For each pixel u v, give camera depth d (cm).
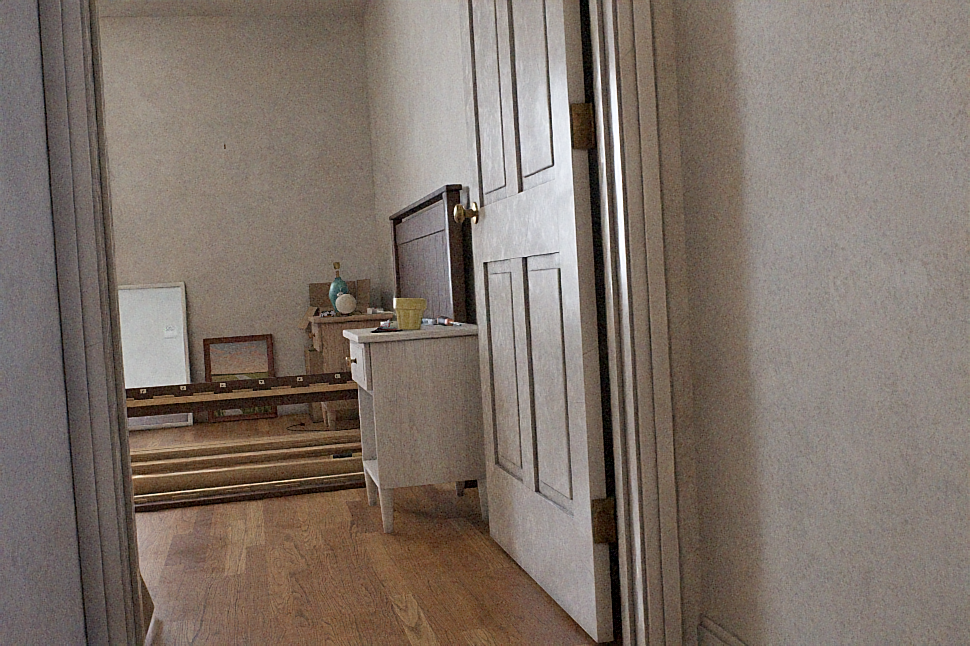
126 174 577.1
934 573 119.3
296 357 602.7
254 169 593.7
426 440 297.9
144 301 578.7
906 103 118.7
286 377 479.4
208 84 586.2
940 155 113.5
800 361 146.3
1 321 119.9
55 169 155.7
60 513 146.7
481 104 260.0
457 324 309.8
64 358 156.8
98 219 159.1
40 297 143.4
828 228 136.8
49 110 155.2
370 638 208.8
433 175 418.2
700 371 179.7
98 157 162.7
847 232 132.5
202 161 586.7
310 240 602.6
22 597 120.2
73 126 156.7
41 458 136.6
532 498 235.5
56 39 155.1
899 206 121.4
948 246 113.3
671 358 182.4
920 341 119.3
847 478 136.3
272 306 598.5
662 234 179.4
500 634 206.8
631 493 184.8
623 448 186.0
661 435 180.5
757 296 157.6
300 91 598.5
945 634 118.0
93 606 158.9
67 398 157.1
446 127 385.3
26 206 138.0
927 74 114.6
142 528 321.8
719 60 164.4
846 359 134.8
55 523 142.6
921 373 119.5
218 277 590.8
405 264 465.0
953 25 109.7
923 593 121.6
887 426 126.8
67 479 153.9
